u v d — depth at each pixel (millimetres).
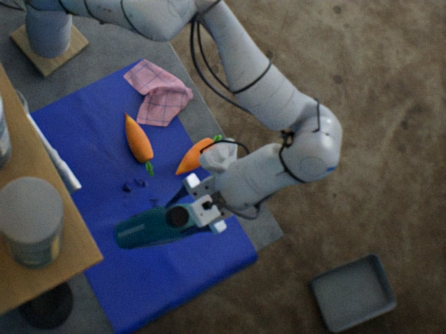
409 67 2714
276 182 1082
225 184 1130
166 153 1566
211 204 1059
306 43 2694
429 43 2762
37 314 1362
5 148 837
